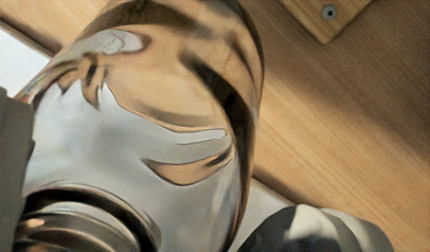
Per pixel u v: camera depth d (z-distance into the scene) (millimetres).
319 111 443
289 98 438
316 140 450
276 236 97
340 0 403
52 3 398
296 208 96
